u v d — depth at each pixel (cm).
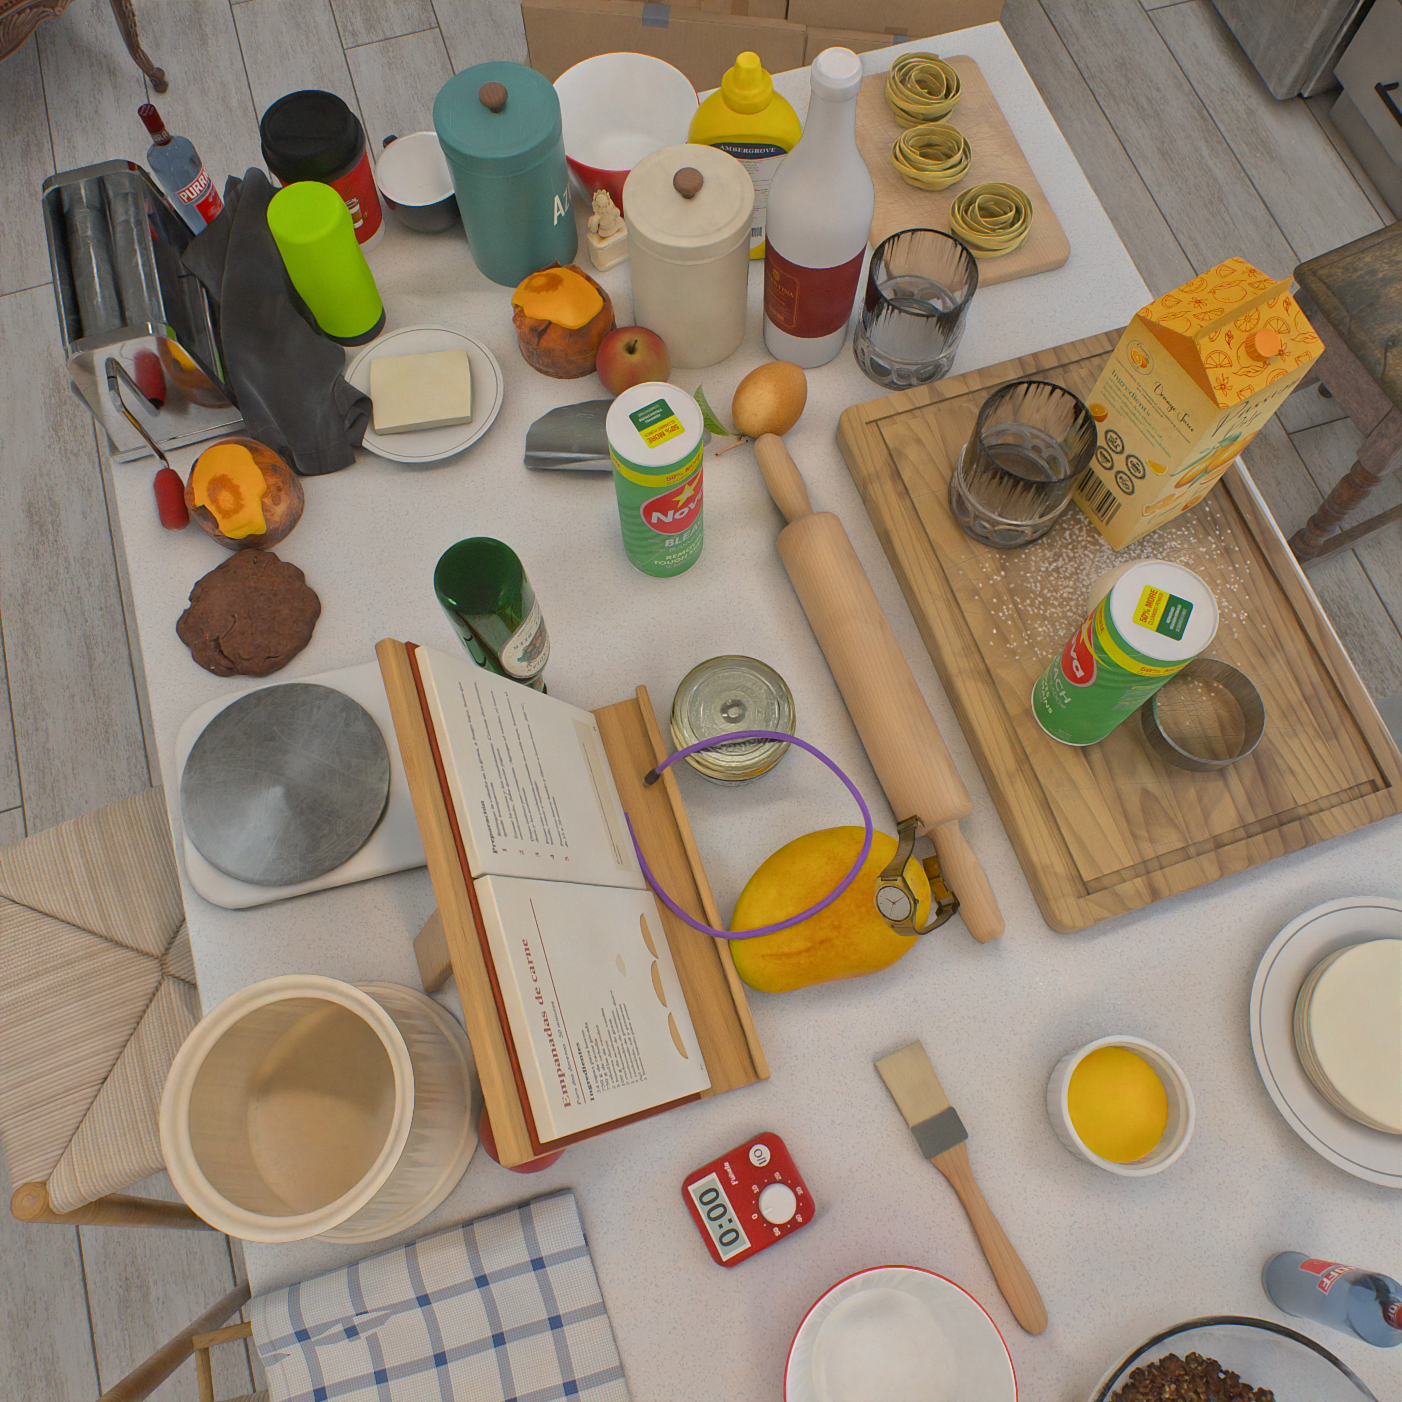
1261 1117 78.4
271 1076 78.2
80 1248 157.5
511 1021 59.2
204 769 84.3
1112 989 81.3
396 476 95.2
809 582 86.8
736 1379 73.2
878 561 92.5
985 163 104.3
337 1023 79.5
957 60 108.5
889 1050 79.9
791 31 194.4
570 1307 74.1
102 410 88.8
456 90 89.2
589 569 92.3
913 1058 78.9
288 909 83.3
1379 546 192.9
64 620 188.9
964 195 100.9
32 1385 151.7
